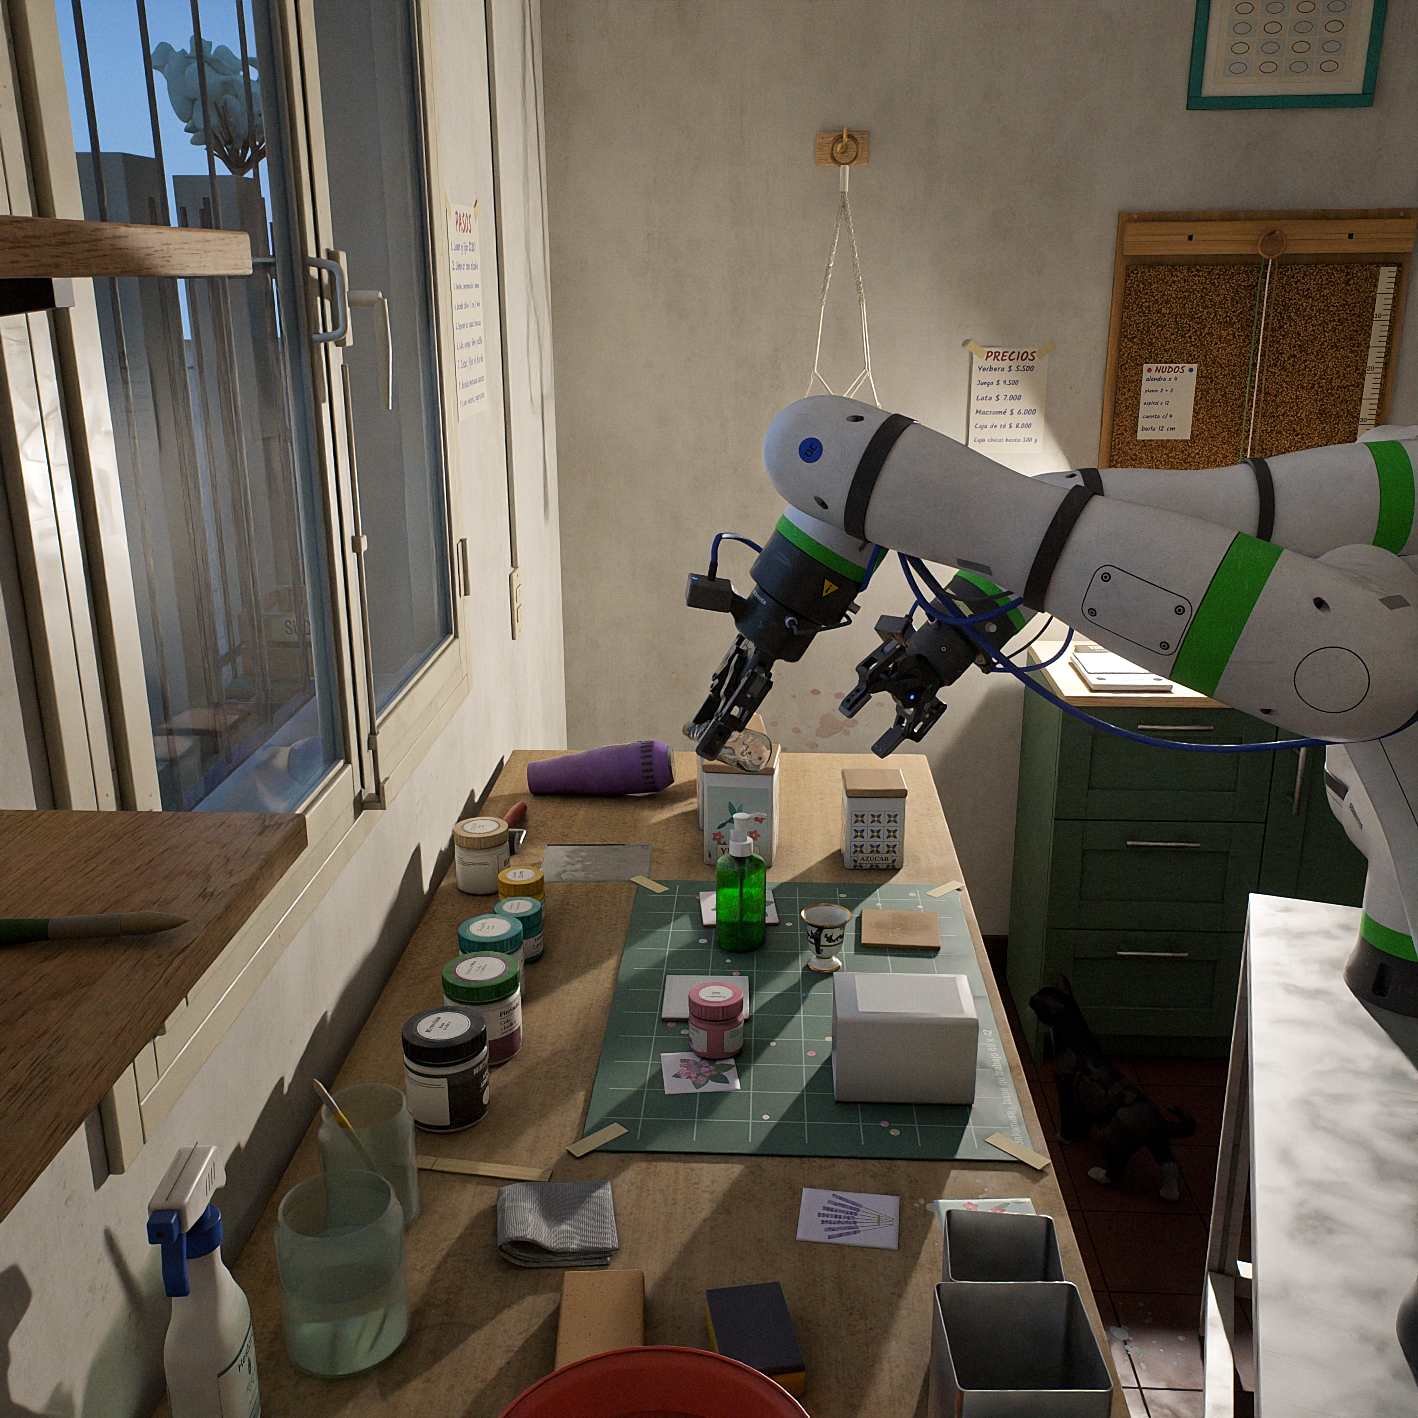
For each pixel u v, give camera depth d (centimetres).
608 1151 130.3
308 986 138.9
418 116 174.5
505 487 238.3
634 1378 95.5
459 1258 116.6
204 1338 93.0
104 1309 97.2
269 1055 128.3
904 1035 134.5
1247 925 192.7
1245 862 271.3
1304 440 283.2
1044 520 108.2
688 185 277.1
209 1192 93.2
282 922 127.8
